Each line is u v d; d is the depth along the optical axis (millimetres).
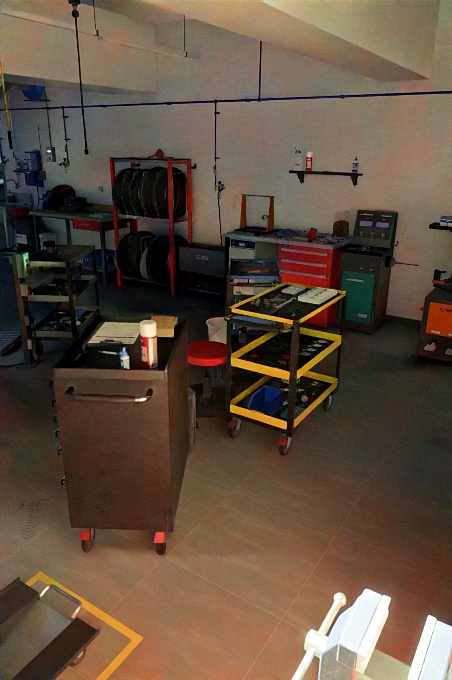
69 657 1784
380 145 5131
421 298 5343
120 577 2262
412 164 5023
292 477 2959
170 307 6022
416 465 3084
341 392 3989
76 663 1867
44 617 1983
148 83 6206
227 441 3311
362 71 4296
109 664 1884
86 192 7491
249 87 5695
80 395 1998
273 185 5875
